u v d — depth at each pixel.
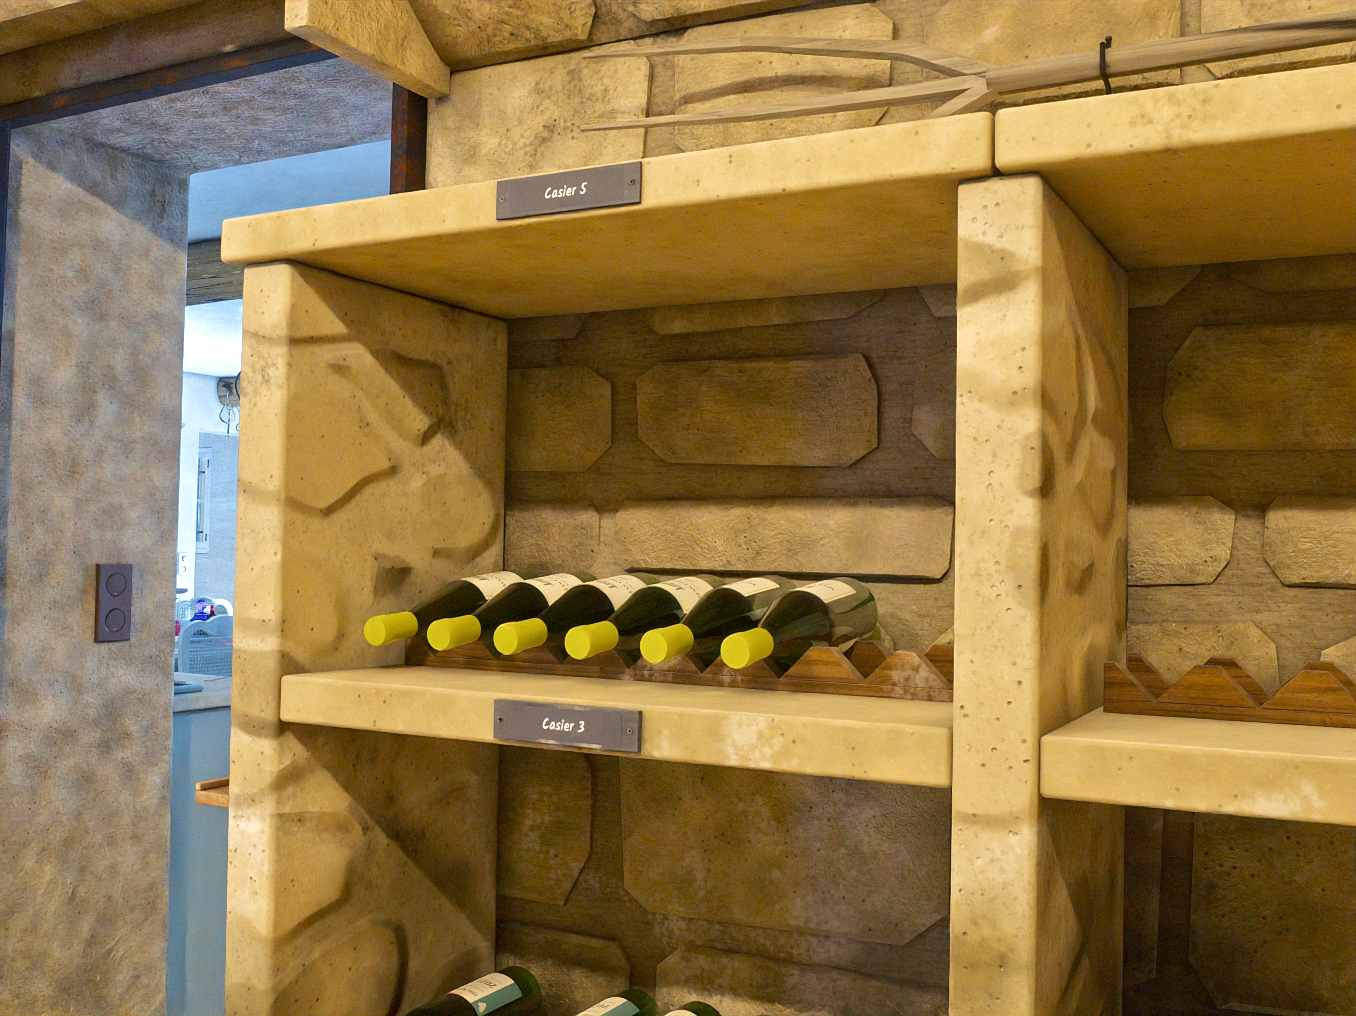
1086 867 1.227
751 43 1.580
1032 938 1.048
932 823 1.524
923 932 1.536
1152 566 1.421
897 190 1.139
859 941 1.572
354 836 1.538
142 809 2.709
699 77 1.699
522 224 1.287
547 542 1.786
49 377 2.521
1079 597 1.196
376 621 1.478
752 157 1.171
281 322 1.447
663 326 1.709
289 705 1.424
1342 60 1.350
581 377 1.767
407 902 1.621
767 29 1.658
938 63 1.481
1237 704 1.160
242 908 1.440
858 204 1.188
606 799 1.741
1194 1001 1.395
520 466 1.817
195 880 3.040
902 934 1.534
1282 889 1.346
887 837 1.546
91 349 2.604
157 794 2.743
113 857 2.645
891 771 1.109
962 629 1.082
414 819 1.633
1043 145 1.051
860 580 1.590
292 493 1.452
